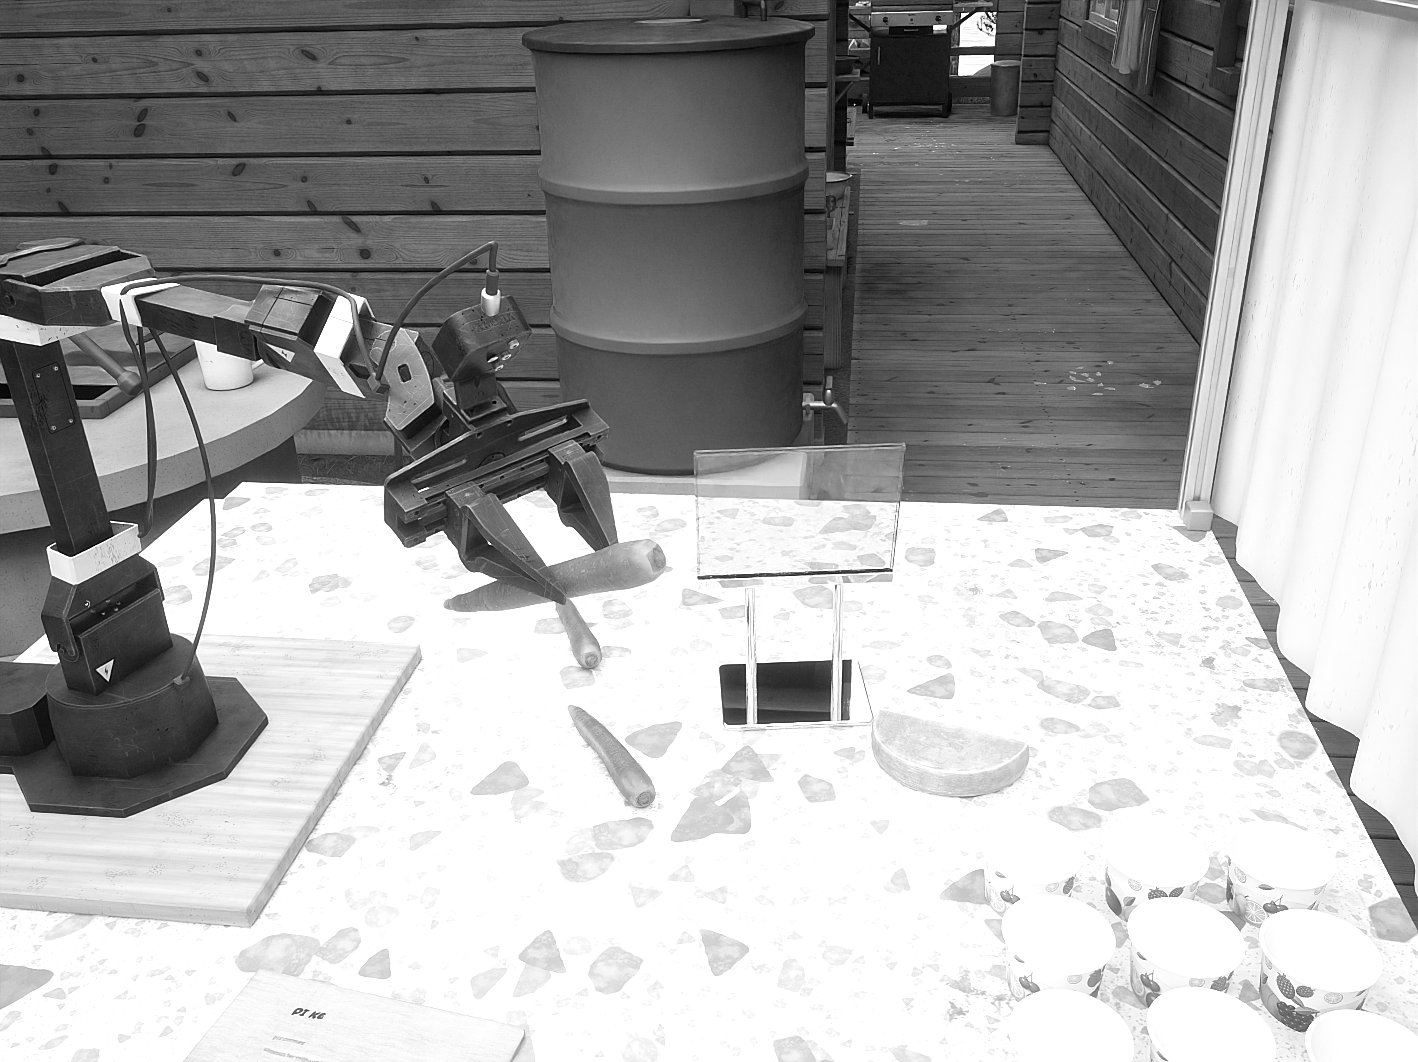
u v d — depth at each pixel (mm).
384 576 1473
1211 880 975
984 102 11443
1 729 1111
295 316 829
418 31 3412
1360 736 1132
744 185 2537
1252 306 1439
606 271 2620
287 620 1386
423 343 839
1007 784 1080
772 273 2672
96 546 1049
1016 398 4271
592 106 2483
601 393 2755
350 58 3456
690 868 1005
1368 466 1063
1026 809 1059
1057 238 6321
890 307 5299
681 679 1255
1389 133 1058
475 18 3371
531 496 1667
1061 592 1392
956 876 988
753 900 970
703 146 2483
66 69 3563
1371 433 1055
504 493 804
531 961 920
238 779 1097
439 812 1077
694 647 1309
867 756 1131
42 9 3499
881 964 907
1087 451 3840
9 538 2285
